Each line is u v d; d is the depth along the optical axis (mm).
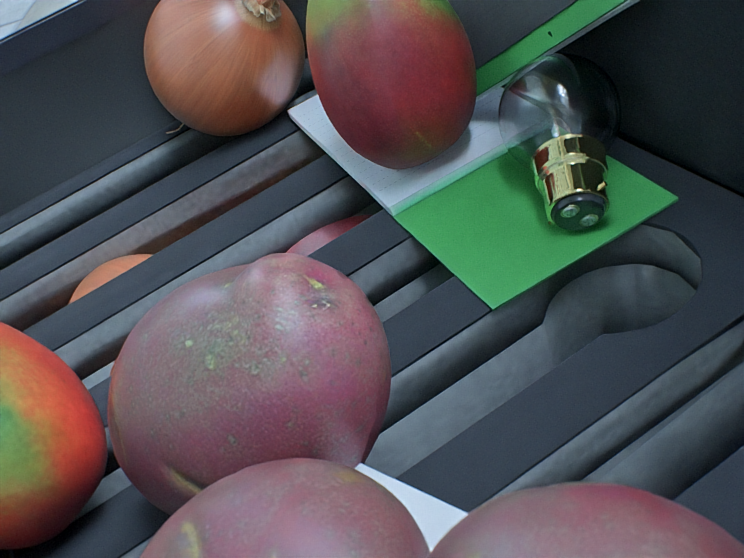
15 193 474
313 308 229
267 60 423
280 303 228
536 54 340
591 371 276
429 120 338
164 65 424
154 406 236
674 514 149
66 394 276
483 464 262
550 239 324
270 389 223
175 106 434
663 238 319
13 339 277
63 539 290
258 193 452
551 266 314
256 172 446
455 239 341
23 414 260
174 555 189
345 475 197
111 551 280
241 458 228
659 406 276
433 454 270
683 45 299
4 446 255
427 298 323
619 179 338
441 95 335
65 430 268
